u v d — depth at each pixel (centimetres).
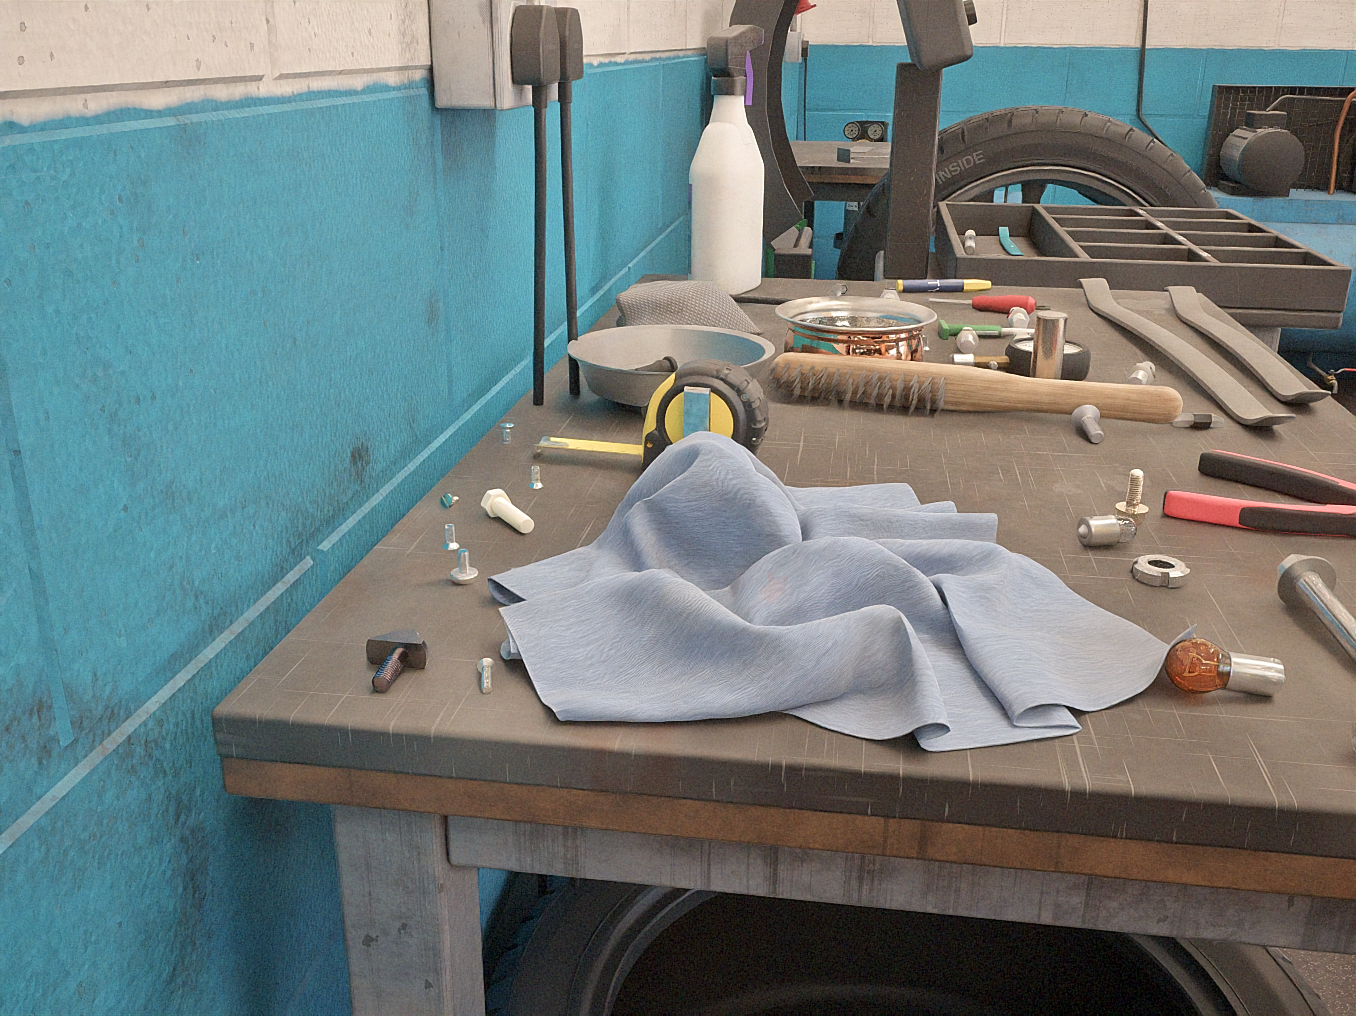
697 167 126.3
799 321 95.5
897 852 47.9
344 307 68.6
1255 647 56.3
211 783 57.0
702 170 126.0
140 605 50.4
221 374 55.8
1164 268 146.3
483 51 78.7
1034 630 57.4
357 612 58.9
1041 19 434.8
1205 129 439.1
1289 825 45.1
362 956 57.4
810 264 201.7
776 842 48.6
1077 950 122.1
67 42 43.8
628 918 106.9
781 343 111.1
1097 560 65.6
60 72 43.5
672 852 53.6
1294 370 103.6
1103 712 50.8
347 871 55.8
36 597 44.4
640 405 87.7
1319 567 59.3
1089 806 46.0
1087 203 453.0
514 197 100.1
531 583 59.7
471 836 54.8
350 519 71.8
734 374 74.7
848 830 47.9
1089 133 195.6
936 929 129.4
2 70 40.6
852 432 86.3
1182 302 123.7
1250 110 423.2
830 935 131.2
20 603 43.6
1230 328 112.5
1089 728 49.6
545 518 70.5
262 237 58.9
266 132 58.7
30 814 44.7
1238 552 66.7
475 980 61.3
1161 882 46.8
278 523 62.2
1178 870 46.5
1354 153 423.1
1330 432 87.3
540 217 85.6
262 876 62.8
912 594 56.6
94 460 46.9
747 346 95.4
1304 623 58.7
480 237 91.9
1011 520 70.9
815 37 447.2
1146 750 48.1
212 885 57.7
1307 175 421.4
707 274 129.1
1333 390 405.7
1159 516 71.7
